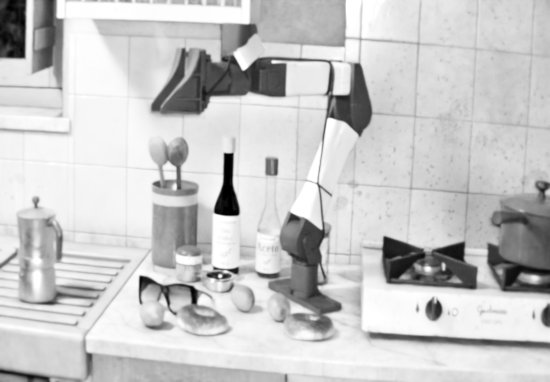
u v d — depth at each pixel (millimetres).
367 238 2127
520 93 2040
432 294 1665
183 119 2121
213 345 1588
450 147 2076
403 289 1679
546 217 1670
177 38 2092
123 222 2174
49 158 2165
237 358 1566
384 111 2076
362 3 2042
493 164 2073
